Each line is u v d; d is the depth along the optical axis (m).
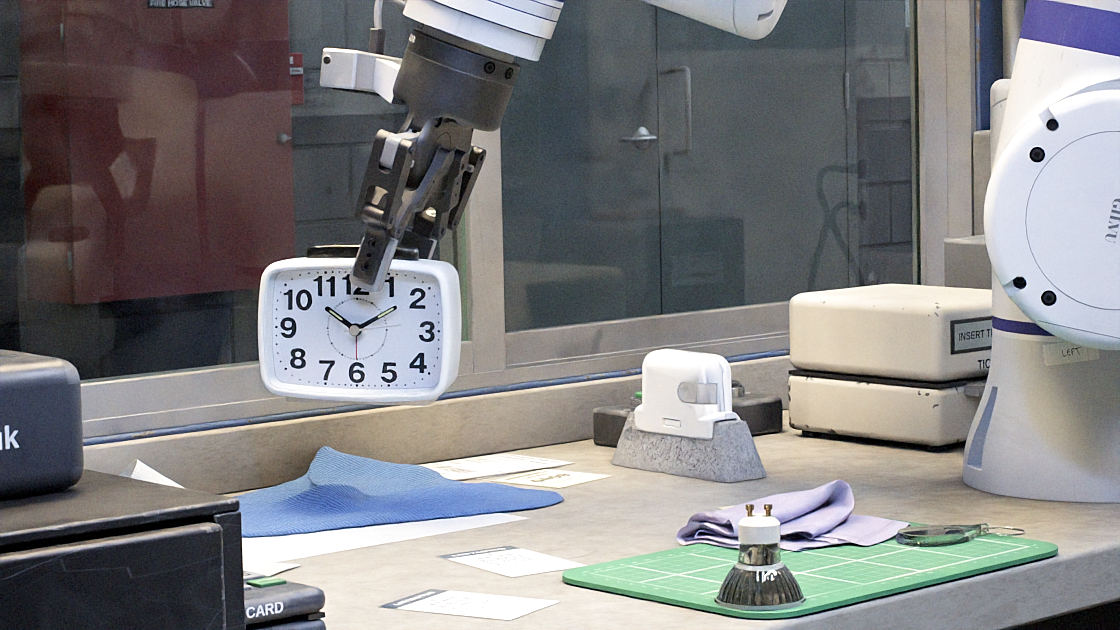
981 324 1.971
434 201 1.711
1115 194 1.520
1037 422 1.738
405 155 1.620
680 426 1.875
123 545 1.109
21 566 1.075
